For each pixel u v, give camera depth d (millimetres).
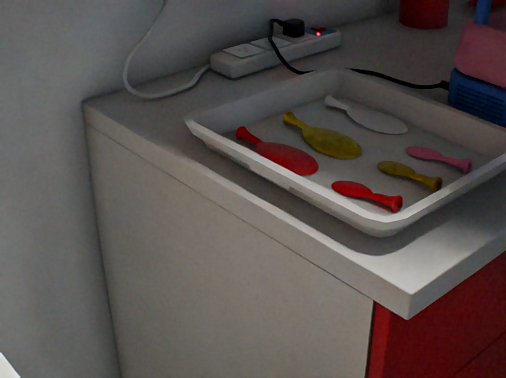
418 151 811
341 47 1150
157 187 885
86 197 1047
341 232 685
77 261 1080
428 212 694
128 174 936
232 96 978
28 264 1023
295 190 731
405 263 639
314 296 709
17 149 943
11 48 882
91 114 963
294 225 698
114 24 967
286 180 714
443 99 961
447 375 777
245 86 1008
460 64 891
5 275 1003
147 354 1096
